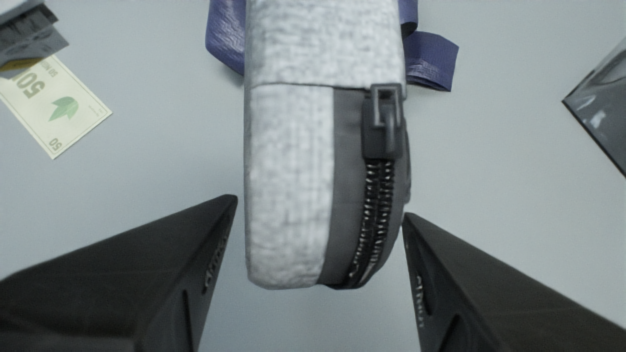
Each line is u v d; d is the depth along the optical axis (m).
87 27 0.368
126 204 0.281
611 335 0.057
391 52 0.075
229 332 0.235
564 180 0.258
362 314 0.233
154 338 0.051
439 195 0.261
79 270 0.058
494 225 0.249
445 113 0.290
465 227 0.250
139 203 0.280
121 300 0.052
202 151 0.295
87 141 0.309
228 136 0.299
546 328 0.056
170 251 0.068
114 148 0.304
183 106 0.316
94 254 0.064
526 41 0.312
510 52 0.309
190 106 0.315
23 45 0.101
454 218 0.253
